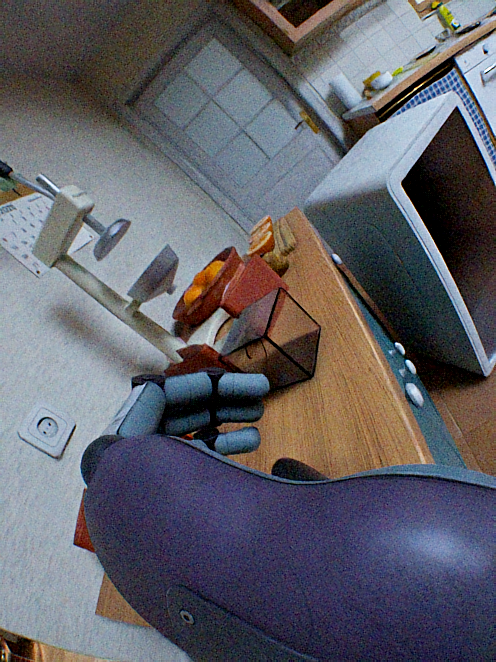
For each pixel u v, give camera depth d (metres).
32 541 0.307
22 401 0.423
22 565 0.273
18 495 0.333
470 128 0.661
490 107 1.097
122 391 0.616
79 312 0.639
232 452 0.144
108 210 0.978
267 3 1.057
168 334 0.585
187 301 0.775
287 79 1.541
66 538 0.350
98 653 0.256
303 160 1.937
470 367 0.945
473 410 0.915
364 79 1.508
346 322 0.322
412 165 0.592
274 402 0.328
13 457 0.360
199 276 0.838
